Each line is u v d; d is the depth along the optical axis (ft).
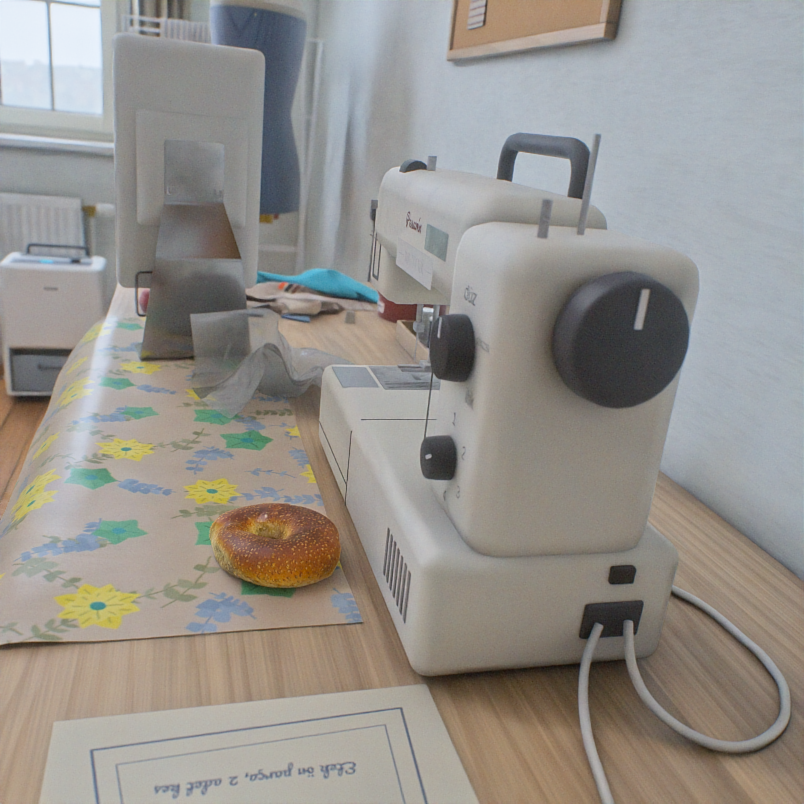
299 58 7.076
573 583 1.570
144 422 2.719
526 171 3.920
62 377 3.361
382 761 1.384
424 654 1.549
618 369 1.323
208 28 7.994
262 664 1.601
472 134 4.652
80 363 3.306
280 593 1.837
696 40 2.629
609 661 1.721
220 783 1.305
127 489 2.245
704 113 2.587
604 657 1.665
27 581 1.768
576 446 1.459
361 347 3.884
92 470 2.315
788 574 2.161
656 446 1.511
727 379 2.470
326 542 1.895
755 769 1.459
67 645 1.597
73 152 9.888
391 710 1.506
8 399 9.368
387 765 1.377
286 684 1.552
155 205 3.265
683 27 2.698
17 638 1.582
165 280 3.266
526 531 1.499
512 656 1.598
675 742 1.505
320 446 2.679
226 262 3.344
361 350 3.834
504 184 1.909
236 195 3.388
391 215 2.190
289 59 6.887
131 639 1.632
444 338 1.477
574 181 1.682
